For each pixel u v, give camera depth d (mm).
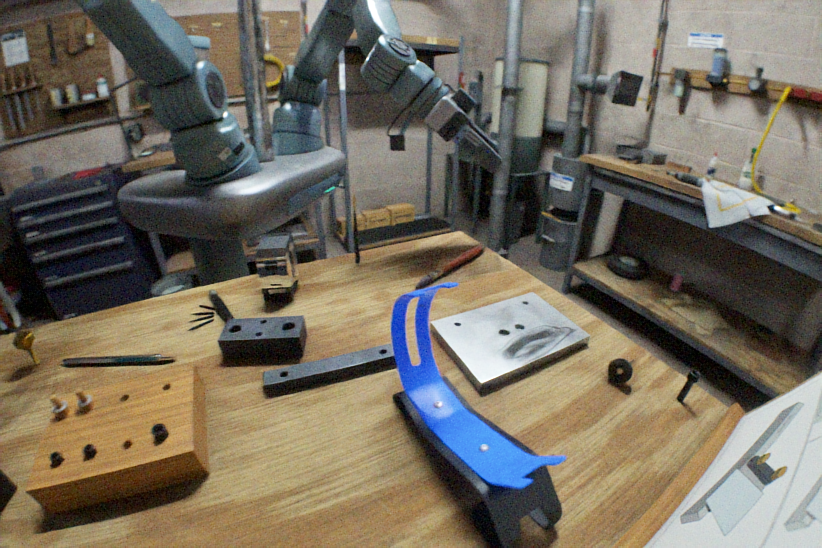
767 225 1016
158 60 406
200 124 549
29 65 1327
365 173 2844
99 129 1740
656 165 1670
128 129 1776
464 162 3265
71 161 1715
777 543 88
